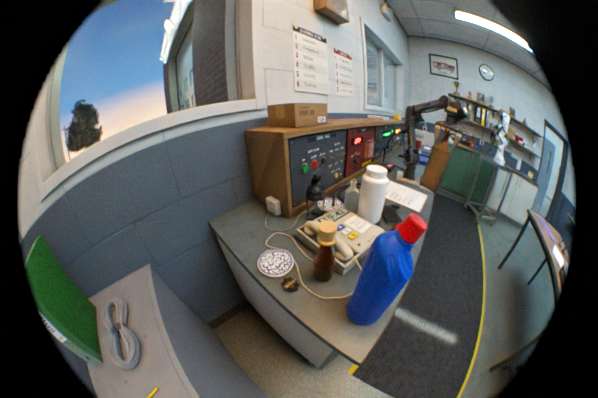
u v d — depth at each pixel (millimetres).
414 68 2016
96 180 274
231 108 544
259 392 482
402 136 1600
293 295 372
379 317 272
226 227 606
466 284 878
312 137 586
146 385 117
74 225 215
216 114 514
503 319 388
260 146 588
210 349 500
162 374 171
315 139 601
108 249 343
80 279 222
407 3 756
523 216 1007
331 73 841
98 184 283
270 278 417
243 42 495
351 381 556
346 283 390
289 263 446
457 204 1943
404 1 740
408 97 2324
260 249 509
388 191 782
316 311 332
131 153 355
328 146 672
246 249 509
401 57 1647
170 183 492
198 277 689
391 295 214
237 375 489
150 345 229
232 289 879
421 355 568
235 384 376
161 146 427
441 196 2177
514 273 645
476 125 1626
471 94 1384
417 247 460
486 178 1581
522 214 1027
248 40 472
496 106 1112
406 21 1220
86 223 260
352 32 809
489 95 1135
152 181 439
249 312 994
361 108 1215
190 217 588
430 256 1252
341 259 412
